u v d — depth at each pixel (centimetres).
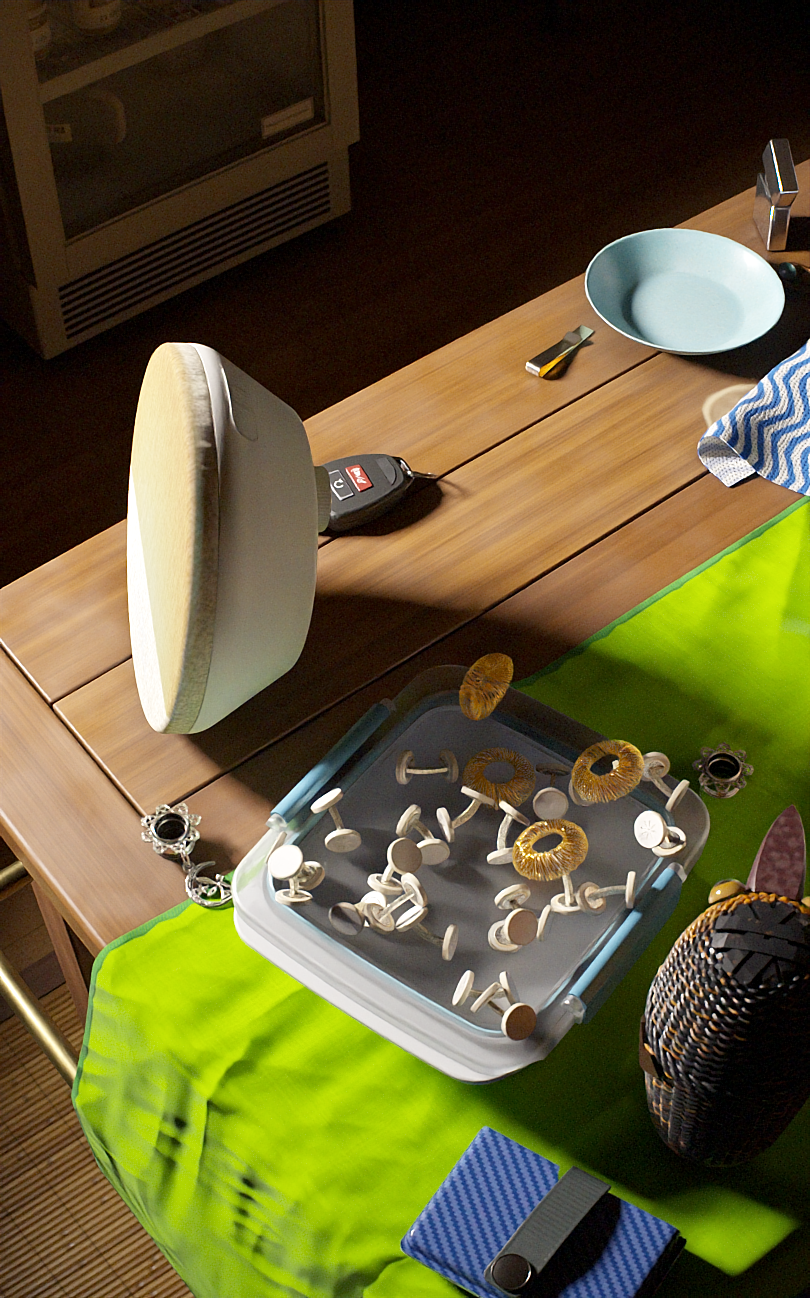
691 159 239.6
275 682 87.7
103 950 78.0
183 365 76.8
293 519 76.5
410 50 260.0
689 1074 62.5
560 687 86.9
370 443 98.5
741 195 112.9
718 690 86.5
